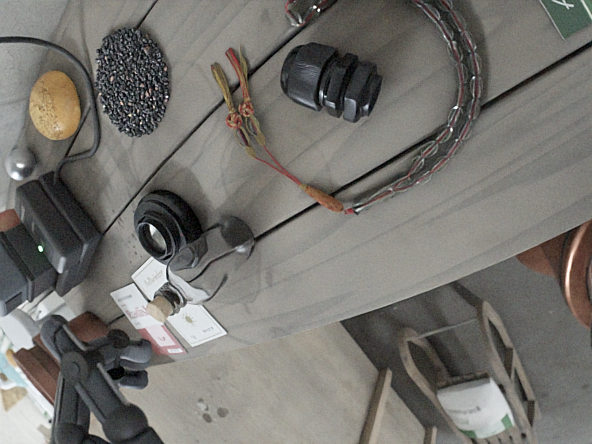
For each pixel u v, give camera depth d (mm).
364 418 1160
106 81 244
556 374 1065
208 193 262
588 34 122
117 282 388
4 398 1525
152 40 219
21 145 364
